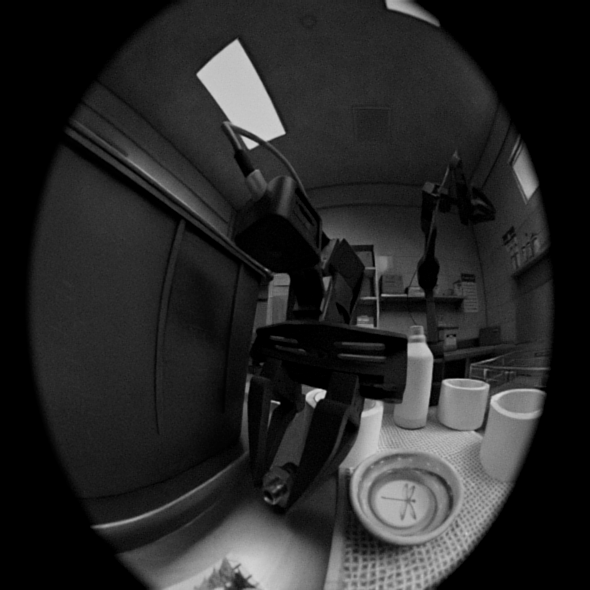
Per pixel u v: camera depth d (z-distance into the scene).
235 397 0.180
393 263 1.756
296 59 0.693
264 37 0.464
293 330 0.132
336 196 2.207
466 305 1.204
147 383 0.078
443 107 0.476
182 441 0.101
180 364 0.110
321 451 0.072
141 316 0.077
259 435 0.103
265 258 0.108
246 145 1.635
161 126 1.020
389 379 0.076
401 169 1.579
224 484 0.097
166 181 1.446
